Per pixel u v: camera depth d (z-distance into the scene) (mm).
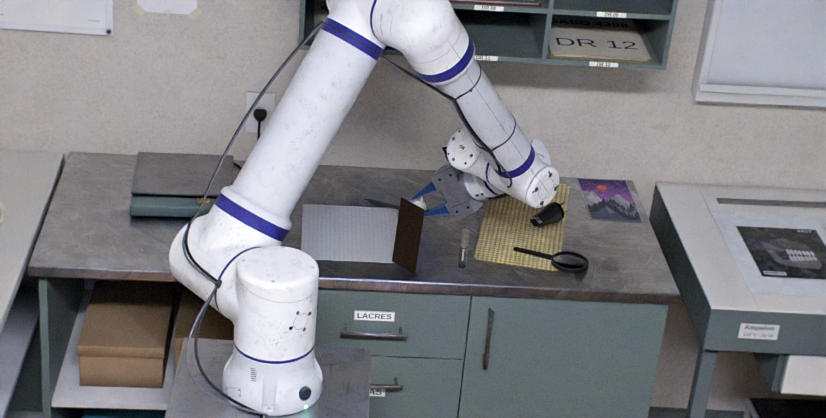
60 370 3682
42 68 3757
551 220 3673
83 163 3798
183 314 3670
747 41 3737
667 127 3914
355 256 3472
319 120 2879
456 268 3464
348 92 2893
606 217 3757
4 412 3517
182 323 3633
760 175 3994
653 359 3550
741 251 3655
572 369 3554
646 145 3936
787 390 3539
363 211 3679
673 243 3757
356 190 3784
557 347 3522
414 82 3819
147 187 3612
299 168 2889
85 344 3574
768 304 3433
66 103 3804
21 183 3673
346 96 2893
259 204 2877
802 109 3908
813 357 3497
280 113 2895
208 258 2868
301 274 2766
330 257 3458
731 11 3697
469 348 3512
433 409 3591
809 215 3862
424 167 3936
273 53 3764
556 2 3404
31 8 3661
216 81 3793
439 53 2821
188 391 2892
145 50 3745
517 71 3818
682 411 4268
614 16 3376
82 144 3860
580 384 3575
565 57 3433
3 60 3742
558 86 3843
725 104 3890
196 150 3882
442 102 3850
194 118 3839
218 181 3671
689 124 3913
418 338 3493
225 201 2888
